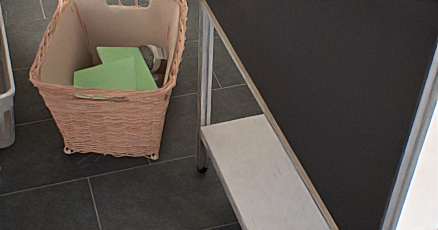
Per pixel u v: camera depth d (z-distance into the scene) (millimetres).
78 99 2313
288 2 1363
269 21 1481
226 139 2282
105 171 2470
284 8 1388
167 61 2787
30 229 2274
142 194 2396
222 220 2324
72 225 2290
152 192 2404
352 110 1189
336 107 1247
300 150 1454
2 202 2353
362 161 1191
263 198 2101
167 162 2511
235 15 1691
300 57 1359
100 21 2720
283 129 1526
